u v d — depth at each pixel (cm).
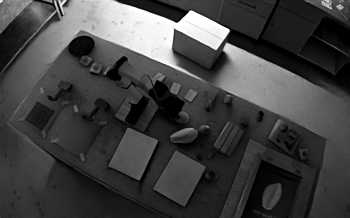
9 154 218.3
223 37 255.8
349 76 296.1
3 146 221.0
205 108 156.8
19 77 257.6
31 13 277.3
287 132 153.3
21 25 267.6
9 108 239.9
